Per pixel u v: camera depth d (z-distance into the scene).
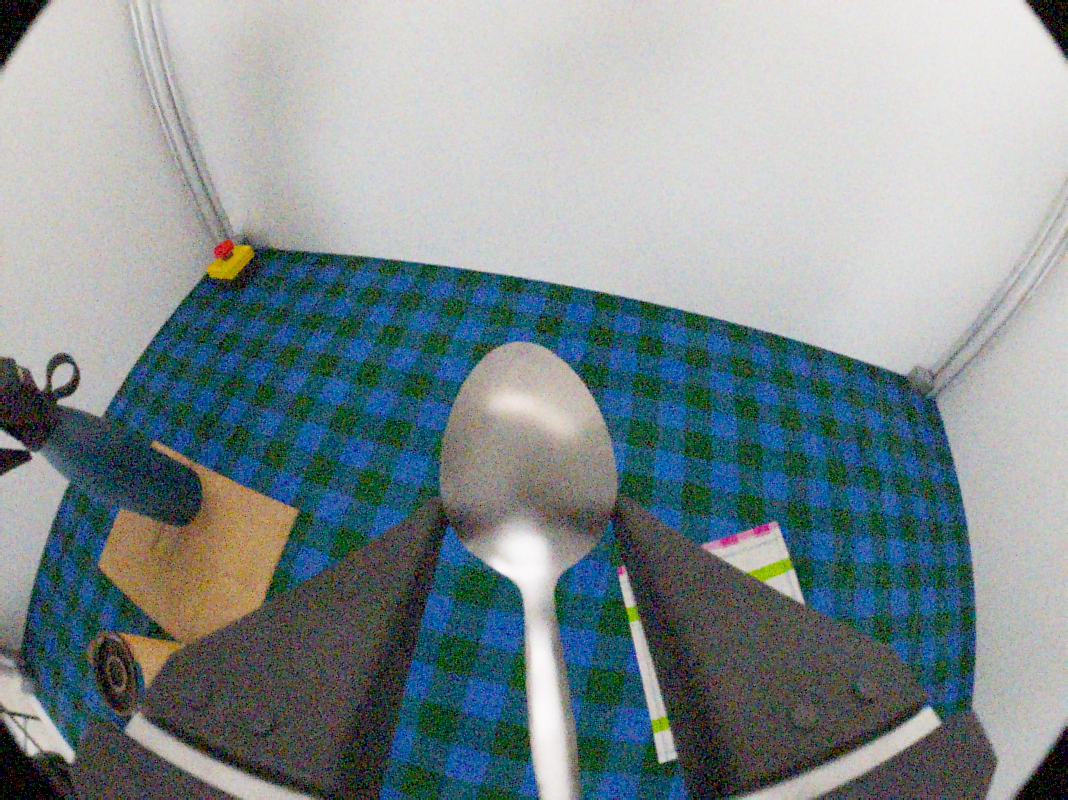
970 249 0.328
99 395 0.420
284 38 0.327
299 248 0.647
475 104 0.401
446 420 0.466
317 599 0.058
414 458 0.437
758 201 0.418
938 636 0.296
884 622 0.323
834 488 0.428
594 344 0.541
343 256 0.640
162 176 0.443
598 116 0.388
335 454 0.433
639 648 0.330
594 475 0.094
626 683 0.313
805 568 0.372
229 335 0.532
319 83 0.387
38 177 0.198
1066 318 0.213
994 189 0.247
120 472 0.224
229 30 0.301
